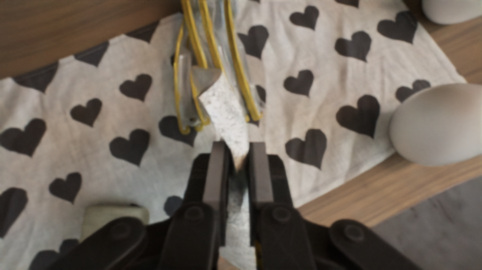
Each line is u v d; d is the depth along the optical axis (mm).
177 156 311
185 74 300
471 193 1162
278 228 74
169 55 340
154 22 352
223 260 284
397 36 332
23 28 359
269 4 350
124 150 315
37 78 341
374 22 338
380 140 304
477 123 207
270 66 330
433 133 224
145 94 329
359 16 341
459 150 222
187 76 297
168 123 320
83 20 359
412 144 245
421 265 1107
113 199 303
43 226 300
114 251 67
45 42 354
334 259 72
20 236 298
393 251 68
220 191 87
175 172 307
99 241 70
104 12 361
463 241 1123
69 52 349
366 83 320
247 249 158
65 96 334
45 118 328
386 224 1148
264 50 336
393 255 67
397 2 343
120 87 333
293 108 317
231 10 322
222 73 113
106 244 69
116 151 315
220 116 101
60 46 352
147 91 330
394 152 300
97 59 343
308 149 305
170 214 296
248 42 339
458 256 1112
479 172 293
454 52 326
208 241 70
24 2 367
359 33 335
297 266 65
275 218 75
